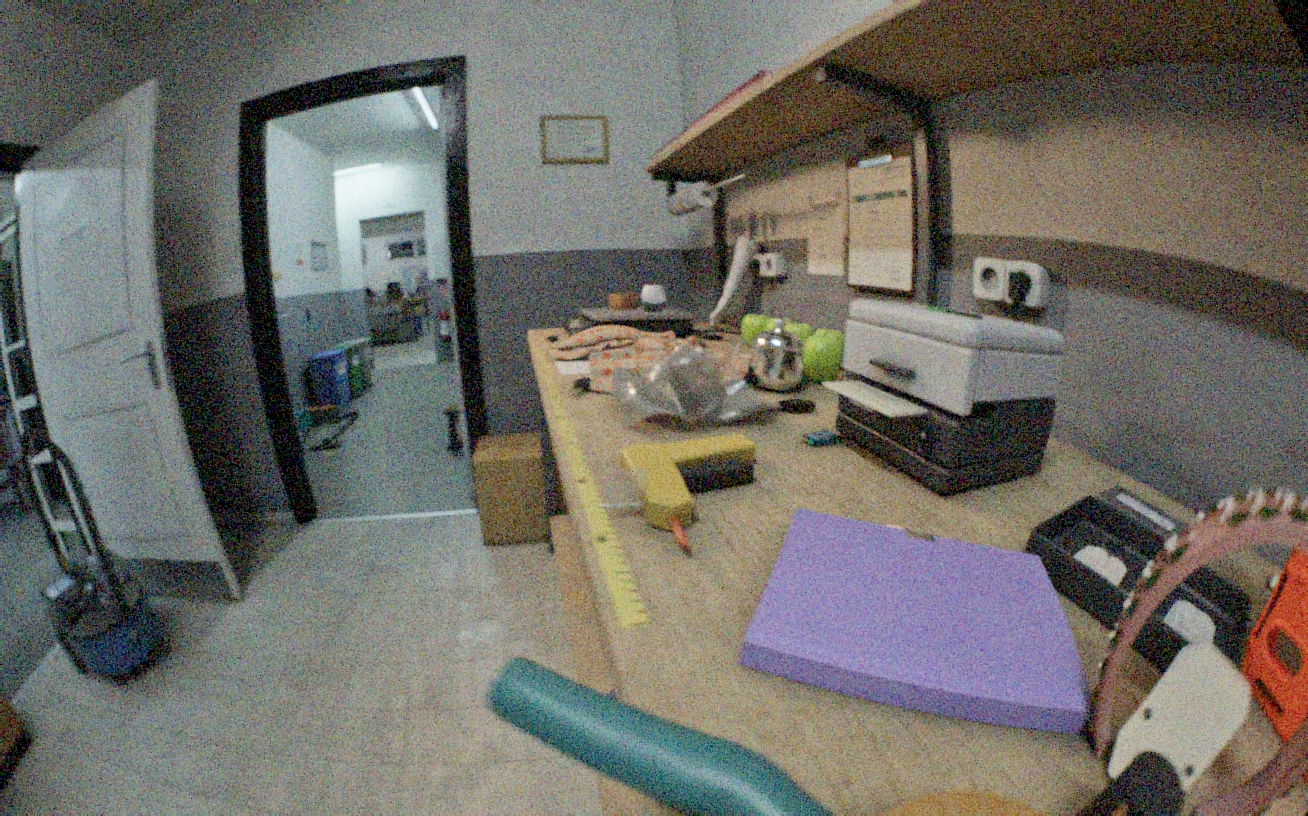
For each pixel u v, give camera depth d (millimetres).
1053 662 130
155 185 1392
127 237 956
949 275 633
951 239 607
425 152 4891
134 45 1026
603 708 153
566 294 1933
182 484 1278
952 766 119
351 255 5702
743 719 173
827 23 715
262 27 1236
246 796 723
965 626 174
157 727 820
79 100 861
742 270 1329
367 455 2991
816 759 146
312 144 3724
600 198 1809
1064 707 104
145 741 756
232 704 996
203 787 700
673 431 538
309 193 3914
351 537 1981
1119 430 327
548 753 981
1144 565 168
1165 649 92
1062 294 401
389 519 2148
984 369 294
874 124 711
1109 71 176
